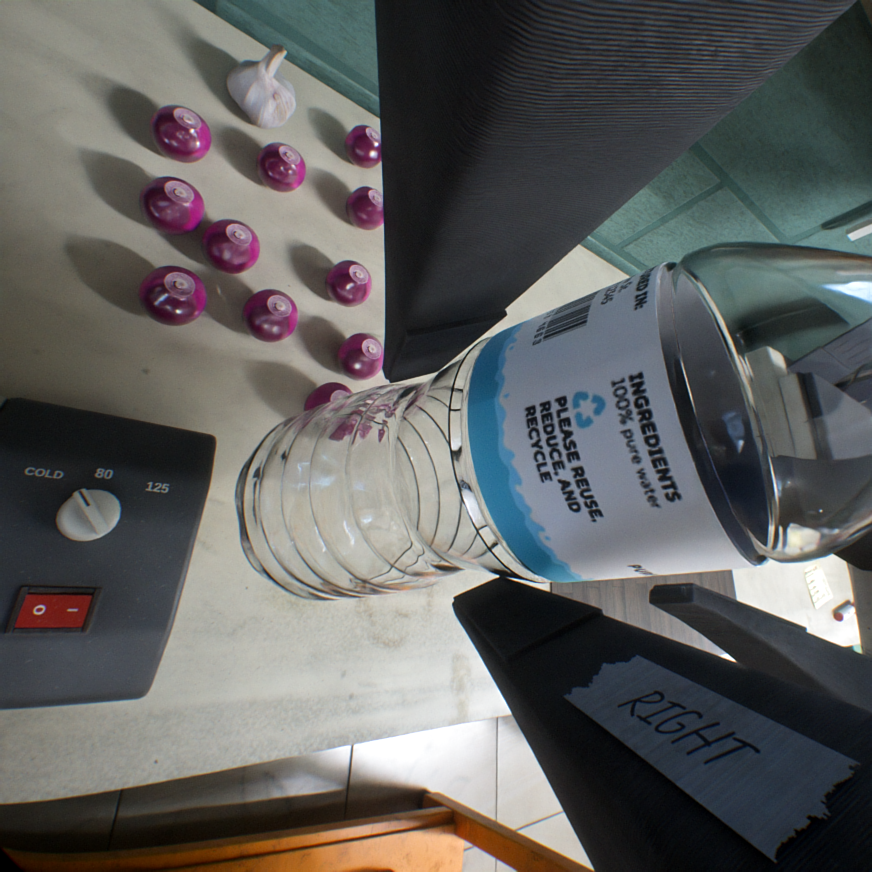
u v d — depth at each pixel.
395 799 1.063
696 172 0.670
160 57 0.425
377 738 0.371
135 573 0.253
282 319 0.385
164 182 0.356
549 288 0.702
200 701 0.310
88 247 0.346
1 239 0.315
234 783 0.895
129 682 0.248
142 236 0.372
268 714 0.331
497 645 0.081
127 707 0.287
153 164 0.393
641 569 0.089
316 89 0.531
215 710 0.313
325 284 0.446
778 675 0.132
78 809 0.758
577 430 0.081
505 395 0.092
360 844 0.870
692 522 0.076
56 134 0.354
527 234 0.056
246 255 0.387
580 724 0.055
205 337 0.380
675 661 0.062
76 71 0.376
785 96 0.567
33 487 0.238
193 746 0.301
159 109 0.378
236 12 0.483
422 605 0.429
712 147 0.633
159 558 0.262
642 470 0.076
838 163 0.655
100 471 0.257
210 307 0.389
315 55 0.525
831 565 1.090
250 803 0.901
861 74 0.542
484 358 0.102
